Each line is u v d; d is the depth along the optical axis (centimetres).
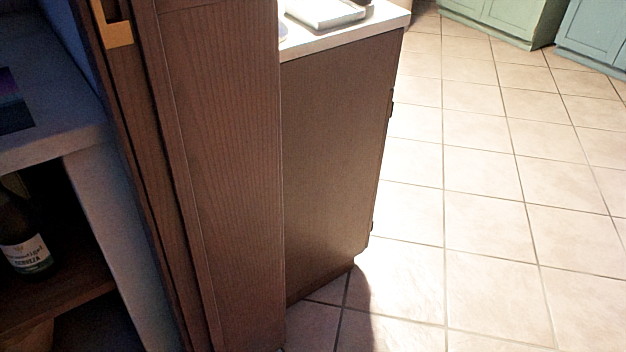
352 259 151.5
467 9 316.4
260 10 66.0
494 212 179.3
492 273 156.2
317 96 96.3
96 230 84.9
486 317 142.9
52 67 83.5
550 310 145.7
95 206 81.9
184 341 102.5
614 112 240.2
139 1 54.0
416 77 263.9
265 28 68.3
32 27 96.7
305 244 126.4
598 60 273.7
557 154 210.1
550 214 179.4
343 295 147.7
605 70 272.5
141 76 60.6
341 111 103.8
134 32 56.9
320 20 89.5
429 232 170.0
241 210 88.1
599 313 145.4
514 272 156.8
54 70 82.6
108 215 84.7
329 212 124.7
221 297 100.3
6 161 65.2
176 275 87.1
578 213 180.4
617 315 145.0
